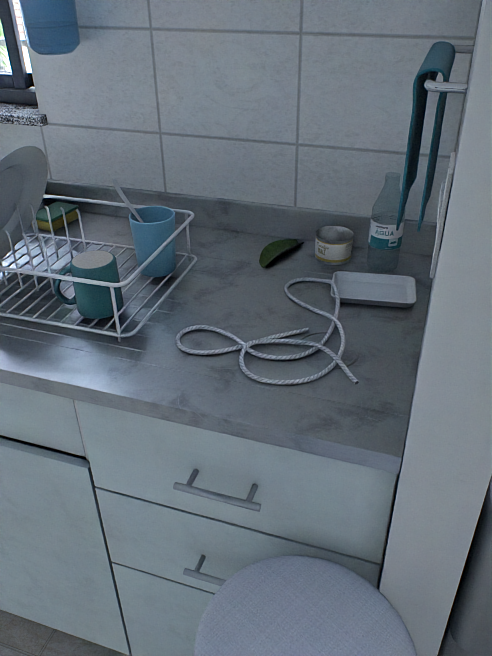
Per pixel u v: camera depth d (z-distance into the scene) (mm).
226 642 792
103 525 1104
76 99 1306
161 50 1188
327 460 831
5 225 1180
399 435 791
